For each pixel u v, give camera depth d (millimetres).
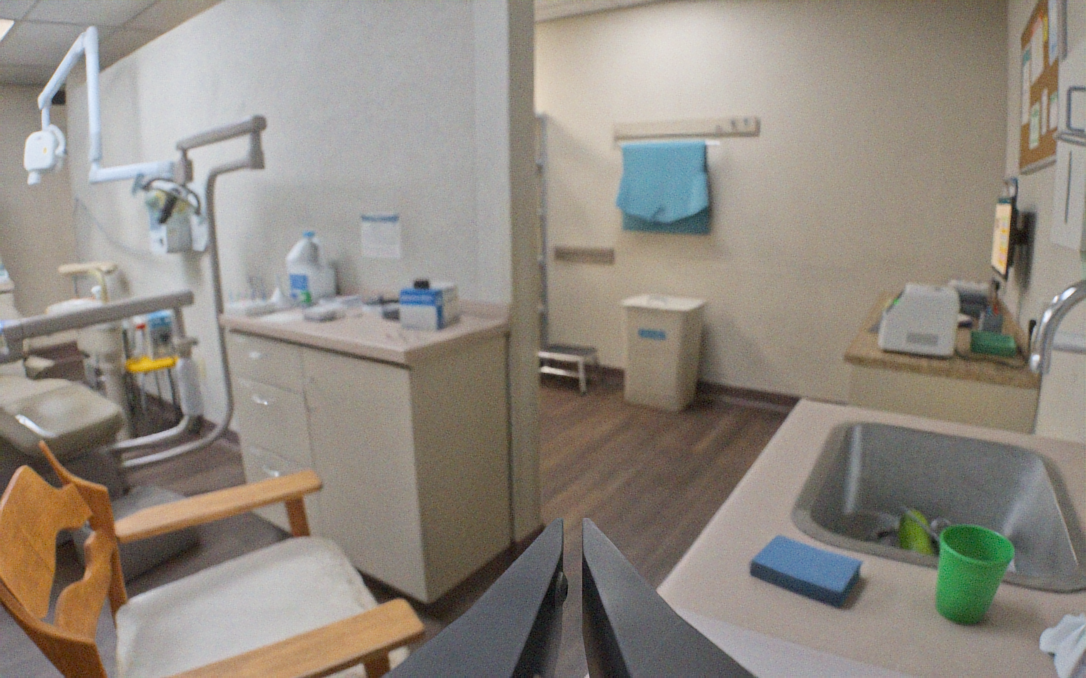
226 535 2219
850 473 932
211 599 1208
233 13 2413
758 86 3308
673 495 2583
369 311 2049
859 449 928
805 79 3159
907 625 469
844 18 2968
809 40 3097
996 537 473
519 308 1913
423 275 2055
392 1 1900
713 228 3634
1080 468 727
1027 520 752
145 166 2793
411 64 1907
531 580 94
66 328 1975
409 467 1625
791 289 3450
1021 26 2115
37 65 3664
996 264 2171
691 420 3460
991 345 1808
